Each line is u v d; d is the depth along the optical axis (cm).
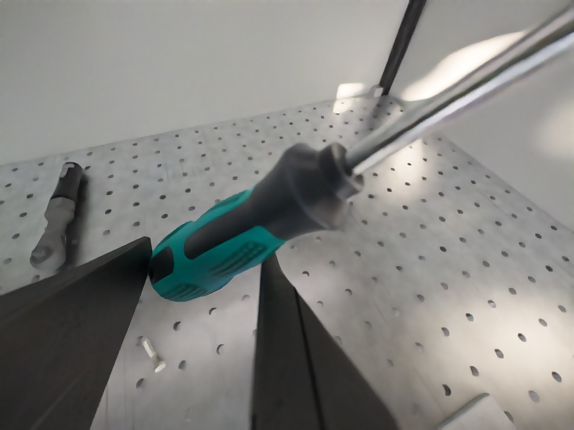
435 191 47.3
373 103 69.2
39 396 5.5
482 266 37.2
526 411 25.9
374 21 55.5
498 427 24.2
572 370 28.5
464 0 46.7
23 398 5.1
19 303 5.3
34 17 34.4
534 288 35.1
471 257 38.1
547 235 41.3
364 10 52.6
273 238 5.5
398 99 69.6
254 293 33.5
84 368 6.7
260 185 5.3
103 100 46.6
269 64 54.0
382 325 31.4
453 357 29.2
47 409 5.7
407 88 65.5
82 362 6.7
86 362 6.8
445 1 50.0
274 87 59.0
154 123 54.3
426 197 46.2
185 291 7.8
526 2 38.5
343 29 54.2
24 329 5.2
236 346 29.3
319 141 56.6
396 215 43.1
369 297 33.6
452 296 34.0
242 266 6.4
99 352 7.3
